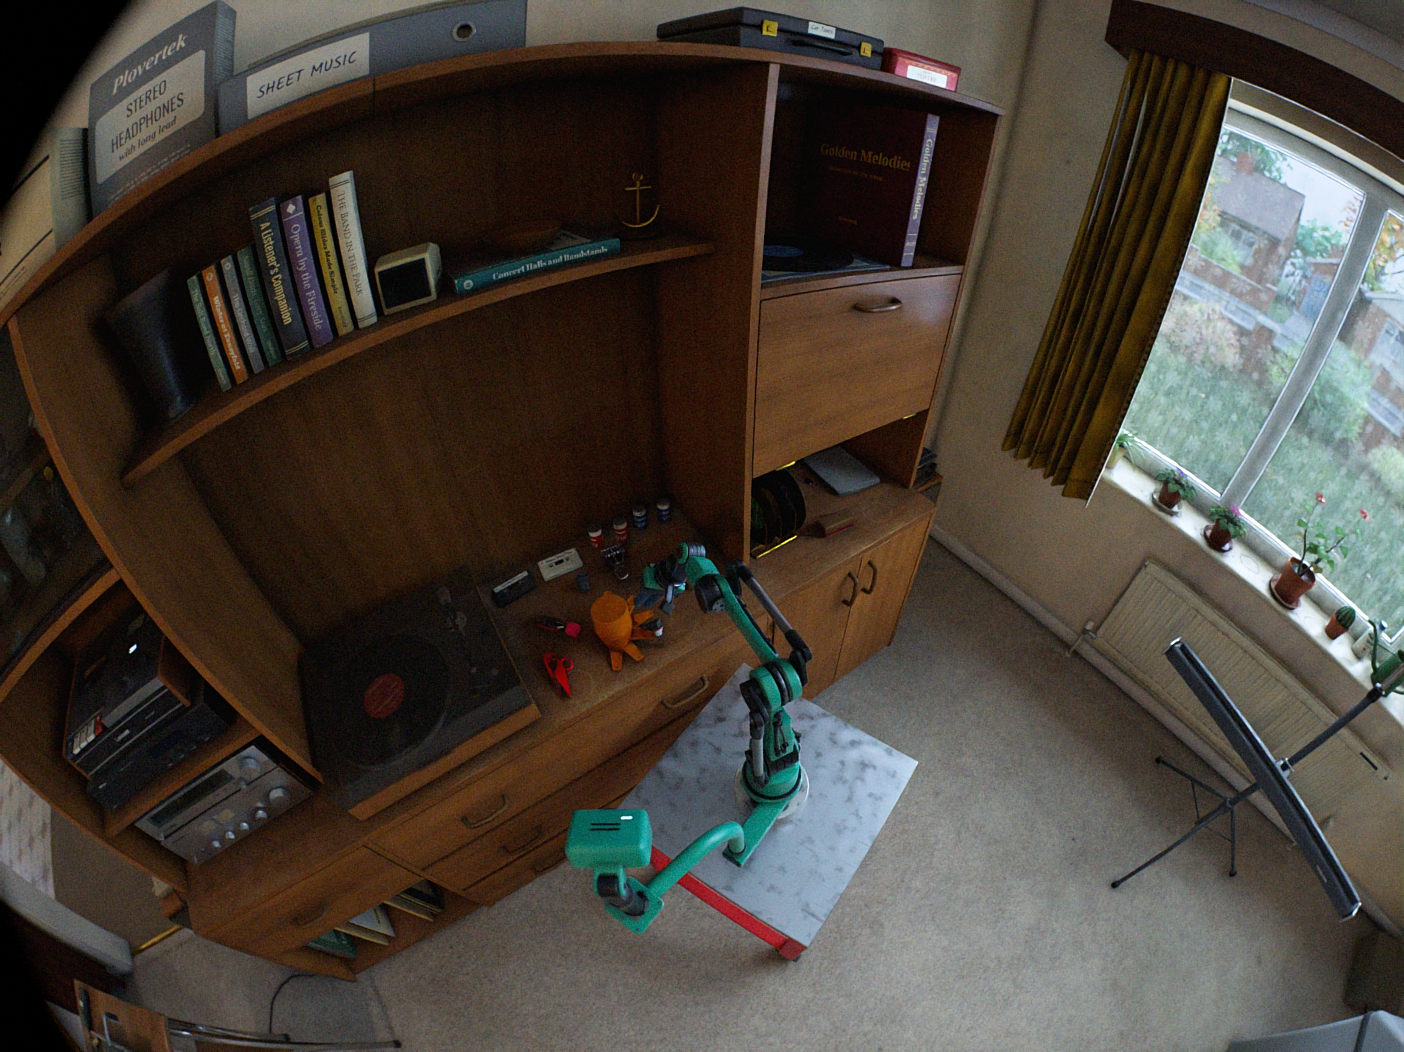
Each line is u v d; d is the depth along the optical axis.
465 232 0.672
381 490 0.826
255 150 0.247
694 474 1.222
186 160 0.138
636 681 1.032
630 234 0.780
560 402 1.026
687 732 1.087
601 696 0.994
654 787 0.992
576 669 1.027
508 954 1.126
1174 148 0.913
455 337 0.778
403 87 0.293
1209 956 1.248
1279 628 1.411
